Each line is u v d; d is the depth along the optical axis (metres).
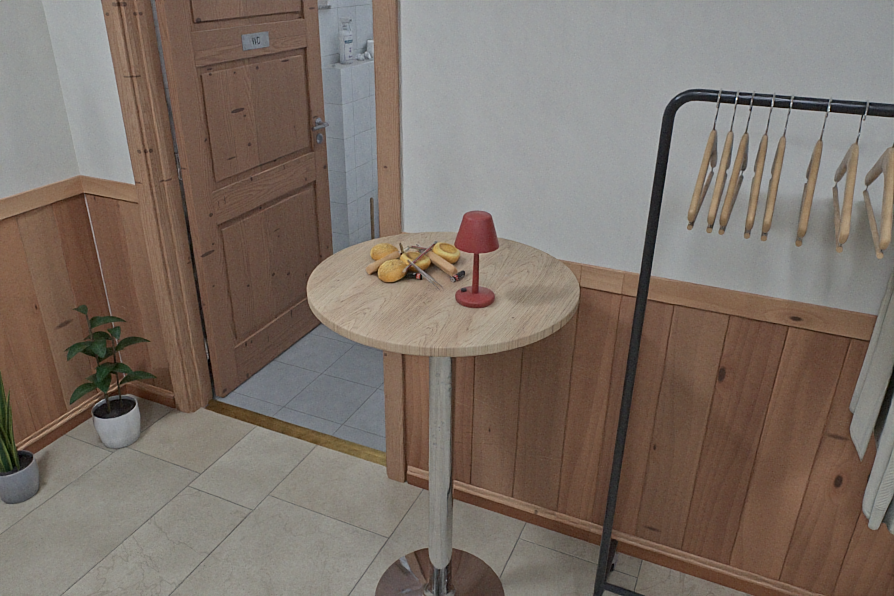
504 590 2.192
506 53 1.850
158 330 2.894
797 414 1.909
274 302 3.330
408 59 1.971
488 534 2.402
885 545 1.953
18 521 2.433
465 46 1.889
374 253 1.780
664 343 1.989
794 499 2.012
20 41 2.406
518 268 1.759
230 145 2.847
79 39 2.448
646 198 1.848
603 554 1.979
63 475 2.645
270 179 3.119
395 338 1.431
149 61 2.435
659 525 2.242
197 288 3.440
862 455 1.608
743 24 1.600
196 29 2.574
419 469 2.580
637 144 1.803
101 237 2.813
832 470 1.931
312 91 3.281
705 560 2.211
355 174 4.315
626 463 2.201
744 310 1.849
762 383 1.916
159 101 2.524
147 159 2.539
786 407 1.914
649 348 2.014
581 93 1.811
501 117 1.925
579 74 1.794
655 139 1.780
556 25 1.770
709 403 2.004
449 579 2.100
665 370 2.020
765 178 1.709
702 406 2.017
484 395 2.327
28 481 2.493
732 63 1.641
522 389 2.254
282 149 3.164
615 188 1.872
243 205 2.984
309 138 3.350
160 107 2.533
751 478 2.043
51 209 2.634
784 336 1.841
